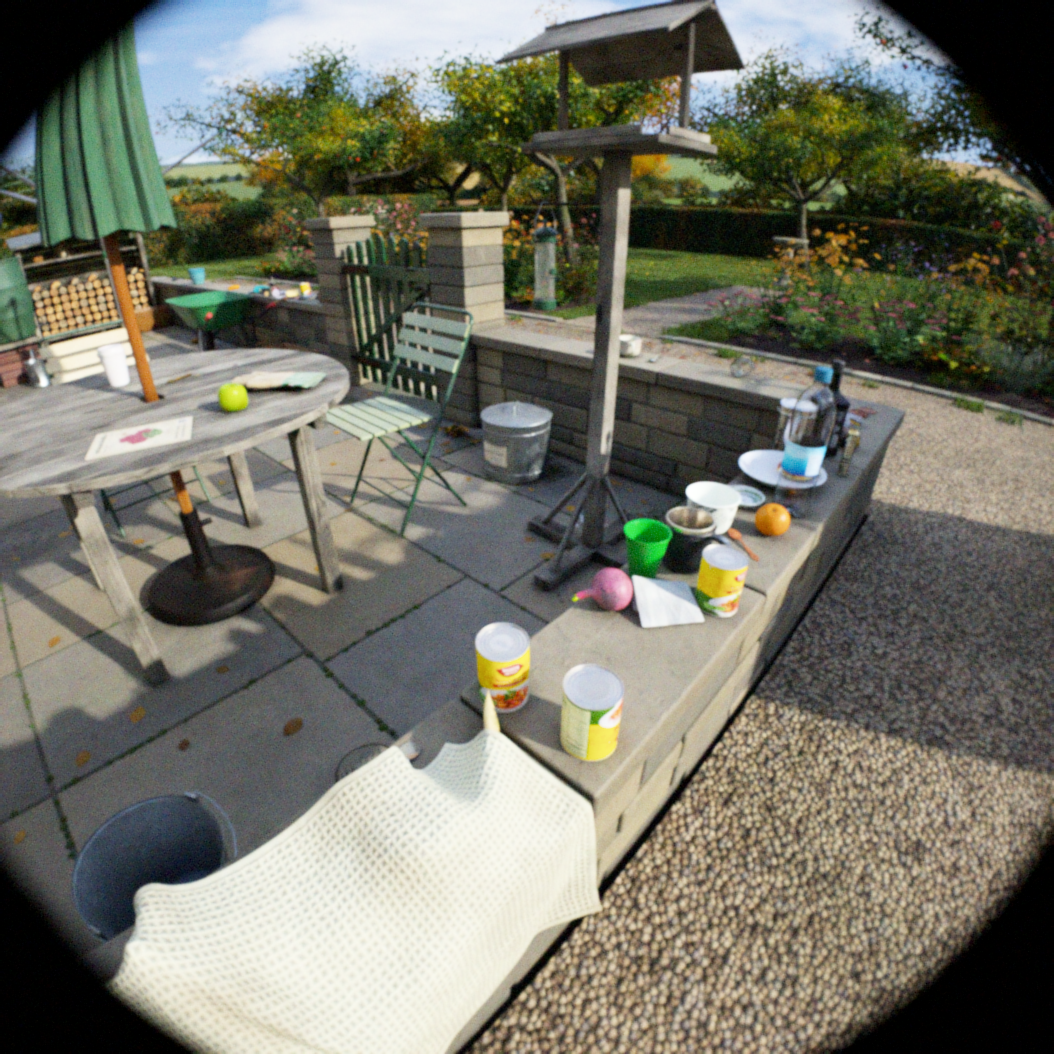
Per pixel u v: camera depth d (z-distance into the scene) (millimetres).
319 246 3675
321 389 1580
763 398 2039
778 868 974
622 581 925
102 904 826
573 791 660
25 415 1482
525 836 587
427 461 2147
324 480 2671
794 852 999
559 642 889
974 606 1624
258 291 4819
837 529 1607
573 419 2763
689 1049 719
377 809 543
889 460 2610
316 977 445
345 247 3609
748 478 1406
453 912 510
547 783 650
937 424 3075
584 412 2699
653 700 782
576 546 2055
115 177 1180
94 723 1376
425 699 1486
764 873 968
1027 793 1038
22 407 1555
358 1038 421
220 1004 377
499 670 724
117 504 2481
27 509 2448
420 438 3138
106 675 1533
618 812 859
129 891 911
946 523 2076
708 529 995
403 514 2371
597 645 882
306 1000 424
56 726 1355
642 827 1052
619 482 2622
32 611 1780
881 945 823
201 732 1373
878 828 1025
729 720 1332
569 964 847
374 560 2070
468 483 2629
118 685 1501
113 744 1321
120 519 2355
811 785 1127
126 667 1566
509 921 575
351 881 503
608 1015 774
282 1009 399
